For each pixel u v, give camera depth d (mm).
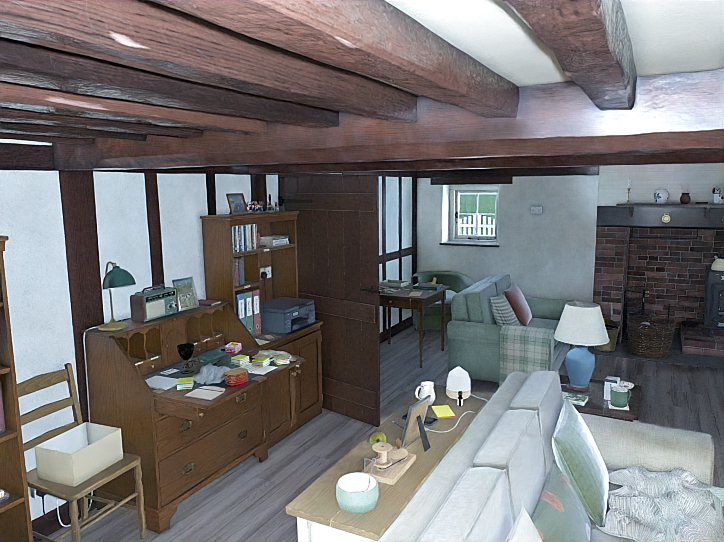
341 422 4476
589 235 6495
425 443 2278
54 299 3013
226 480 3615
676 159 3079
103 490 3257
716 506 2534
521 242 6858
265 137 2335
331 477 2075
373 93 1705
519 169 6746
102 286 3057
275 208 4305
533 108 1839
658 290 6999
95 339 3107
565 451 2376
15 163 2784
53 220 2983
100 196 3225
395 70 1084
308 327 4362
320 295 4598
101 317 3271
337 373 4575
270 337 4067
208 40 1080
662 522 2280
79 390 3172
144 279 3537
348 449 4019
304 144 2255
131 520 3193
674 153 3052
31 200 2872
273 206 4673
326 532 1872
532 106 1839
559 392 2760
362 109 1677
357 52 930
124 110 1715
